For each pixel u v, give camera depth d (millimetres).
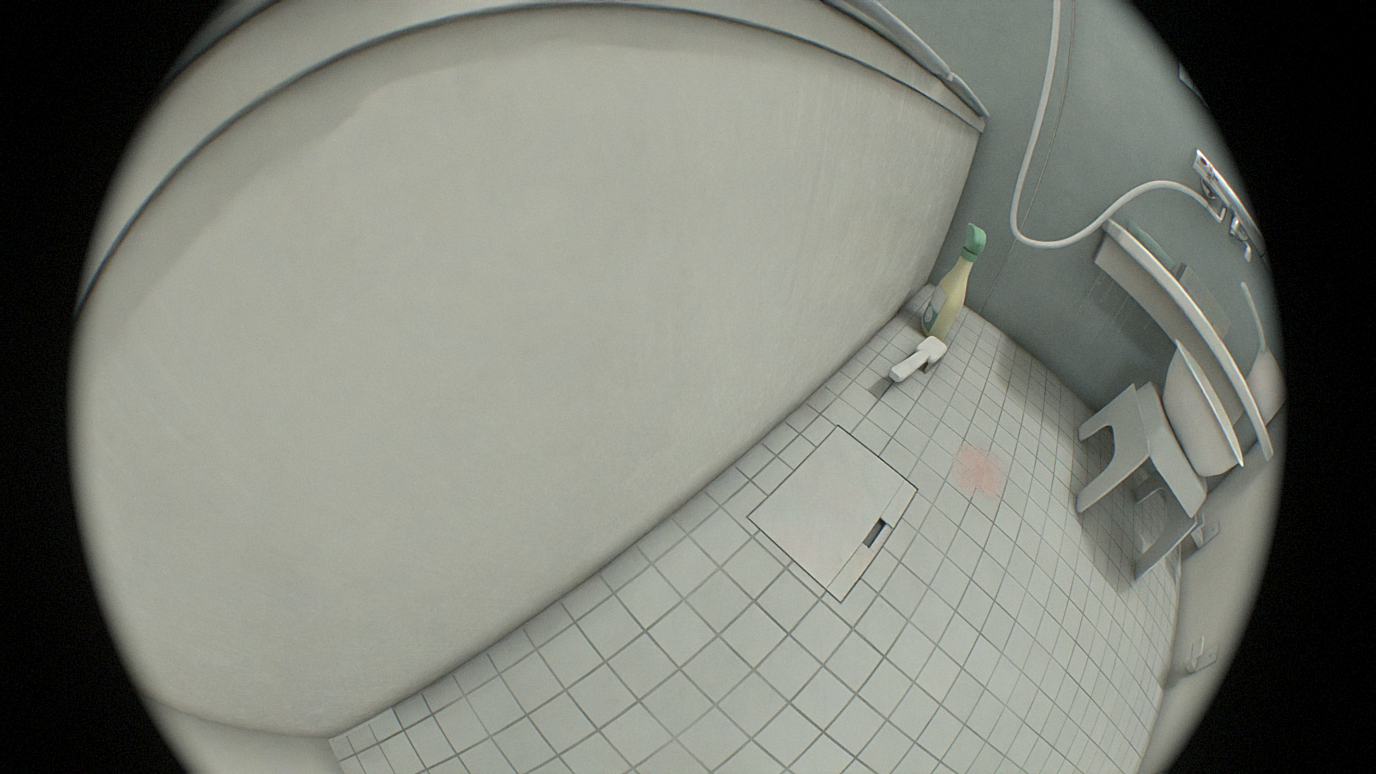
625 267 152
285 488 85
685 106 114
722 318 229
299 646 111
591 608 325
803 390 466
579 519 260
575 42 73
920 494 399
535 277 125
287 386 73
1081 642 219
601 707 262
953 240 638
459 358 121
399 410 113
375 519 127
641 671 286
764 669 286
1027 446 438
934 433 459
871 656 283
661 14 79
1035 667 225
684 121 119
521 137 87
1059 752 126
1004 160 432
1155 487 271
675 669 288
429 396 120
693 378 250
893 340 592
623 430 229
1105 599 242
